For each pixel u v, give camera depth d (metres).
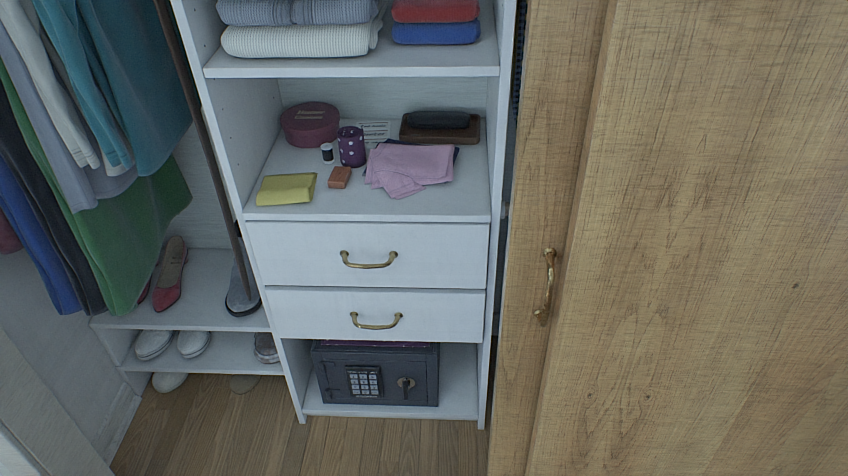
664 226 0.739
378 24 1.084
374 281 1.340
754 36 0.577
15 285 1.373
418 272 1.313
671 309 0.837
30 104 0.958
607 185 0.703
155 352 1.776
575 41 0.634
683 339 0.878
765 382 0.935
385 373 1.640
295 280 1.352
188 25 0.985
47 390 1.232
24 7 0.855
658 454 1.096
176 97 1.215
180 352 1.764
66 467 1.295
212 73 1.042
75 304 1.310
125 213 1.325
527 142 0.720
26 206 1.164
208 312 1.658
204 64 1.048
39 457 1.211
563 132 0.708
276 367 1.750
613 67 0.605
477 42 1.085
